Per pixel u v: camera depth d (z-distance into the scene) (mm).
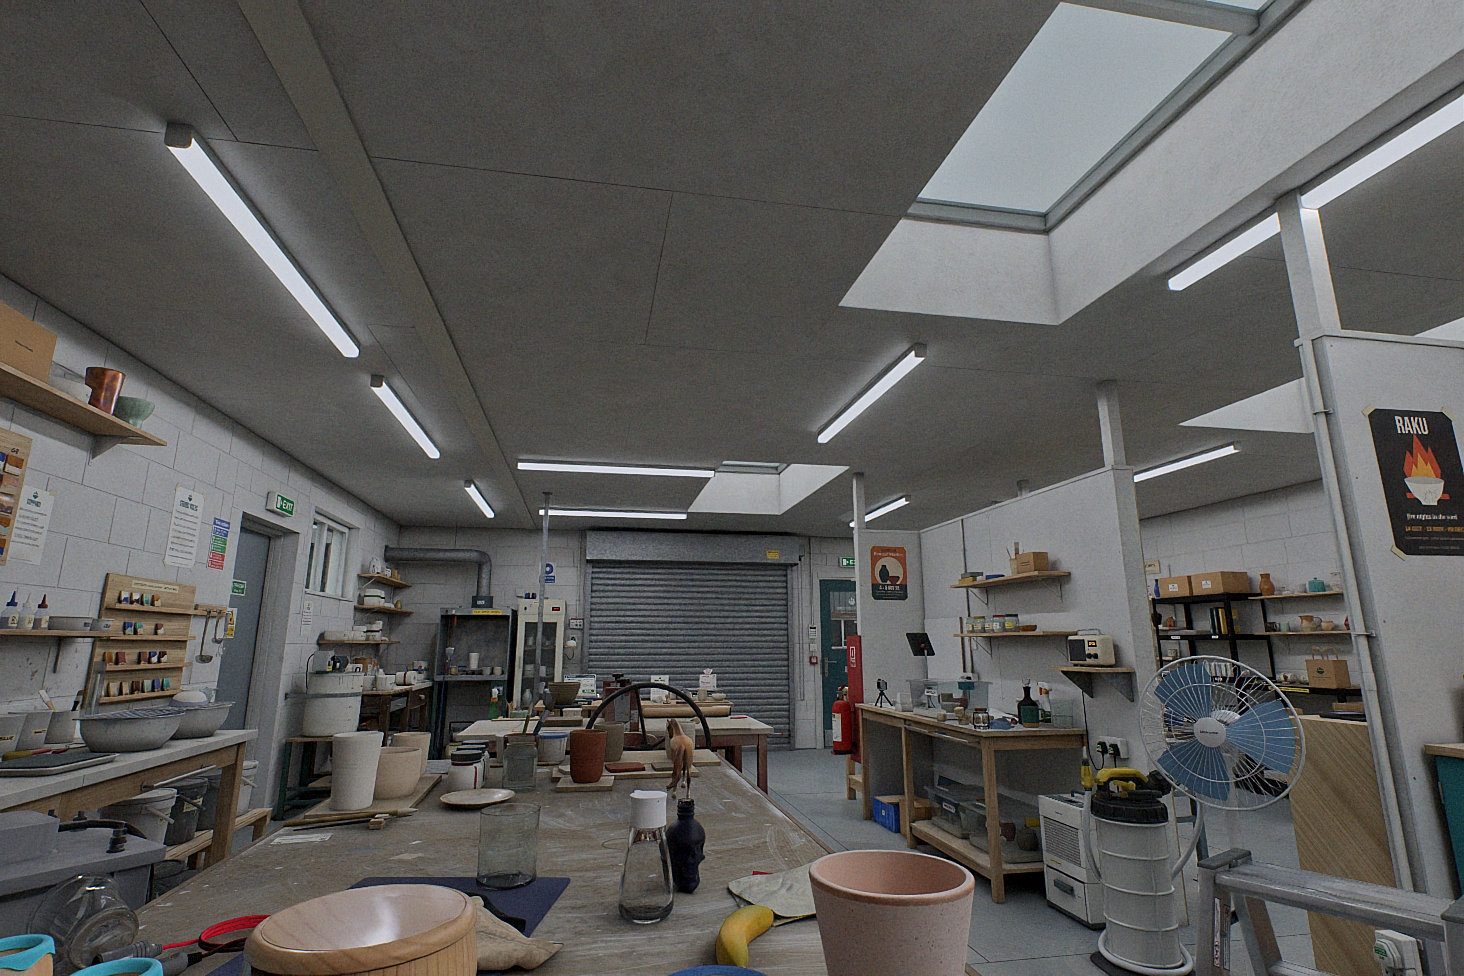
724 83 1815
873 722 5502
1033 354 3514
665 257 2630
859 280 3053
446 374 3729
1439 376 2171
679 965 757
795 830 1305
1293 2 2115
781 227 2442
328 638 6089
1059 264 3200
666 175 2170
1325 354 2112
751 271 2730
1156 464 5670
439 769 1930
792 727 8778
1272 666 6510
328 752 6437
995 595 4763
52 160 2099
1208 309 3043
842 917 581
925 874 669
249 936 530
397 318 3117
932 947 563
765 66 1761
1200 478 6152
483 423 4555
